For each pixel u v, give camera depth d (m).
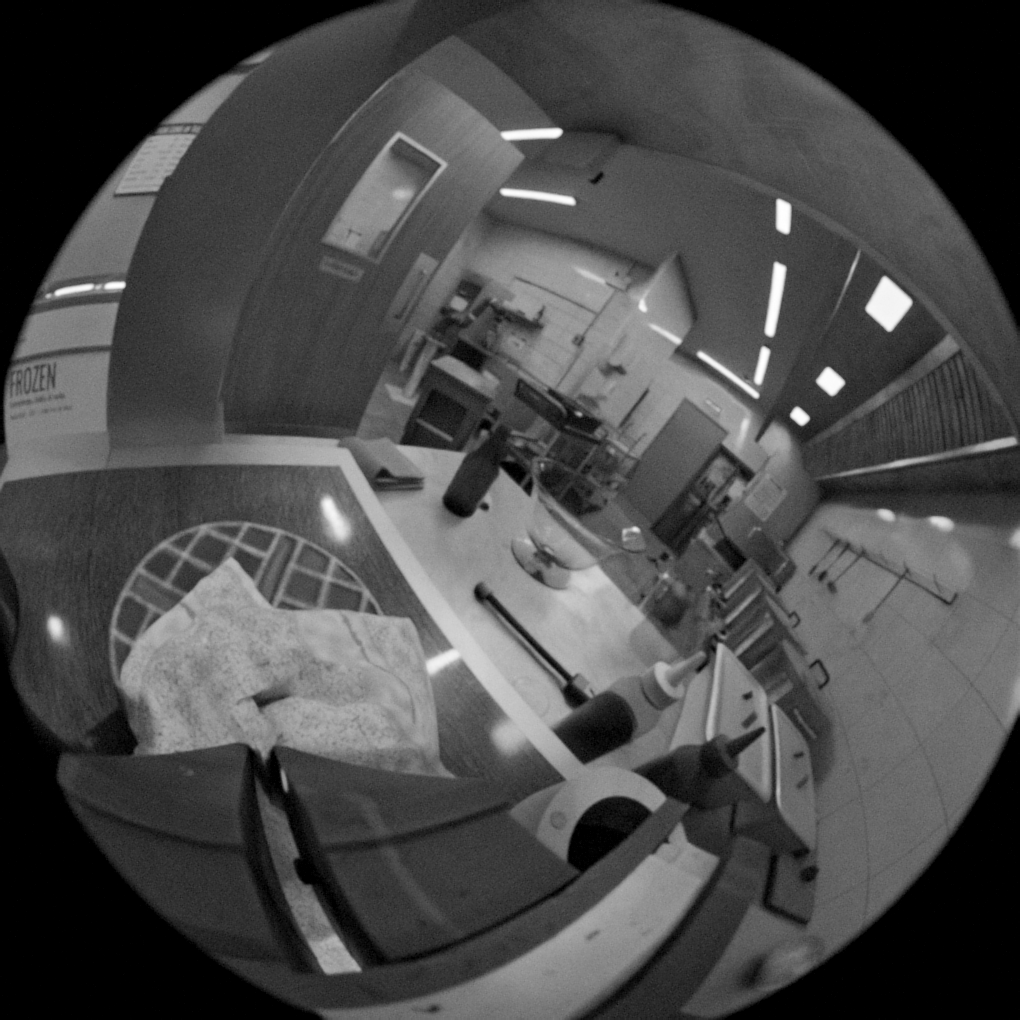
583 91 0.164
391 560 0.284
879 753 0.325
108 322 0.333
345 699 0.107
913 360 0.618
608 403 3.399
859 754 0.397
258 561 0.159
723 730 0.336
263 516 0.224
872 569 0.963
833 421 1.982
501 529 0.638
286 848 0.051
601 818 0.151
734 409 4.585
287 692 0.091
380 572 0.266
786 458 2.576
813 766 0.539
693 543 2.655
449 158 0.780
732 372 4.001
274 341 0.962
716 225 1.399
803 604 1.494
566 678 0.405
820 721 0.523
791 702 0.592
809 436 2.762
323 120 0.081
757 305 1.984
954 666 0.216
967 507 0.364
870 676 0.584
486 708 0.221
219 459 0.229
